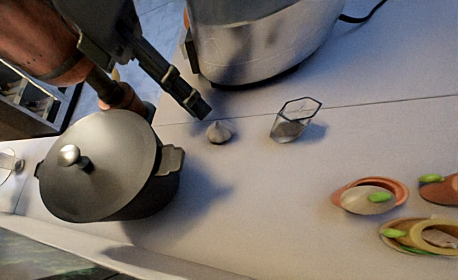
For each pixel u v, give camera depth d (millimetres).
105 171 211
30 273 157
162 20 1864
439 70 210
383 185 182
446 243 157
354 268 203
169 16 1831
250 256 250
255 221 257
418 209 192
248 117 295
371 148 220
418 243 162
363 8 258
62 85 515
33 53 398
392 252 194
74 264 195
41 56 405
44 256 206
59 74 459
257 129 285
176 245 299
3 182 606
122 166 204
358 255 204
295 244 231
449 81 204
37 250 225
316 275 216
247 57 242
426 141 201
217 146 307
